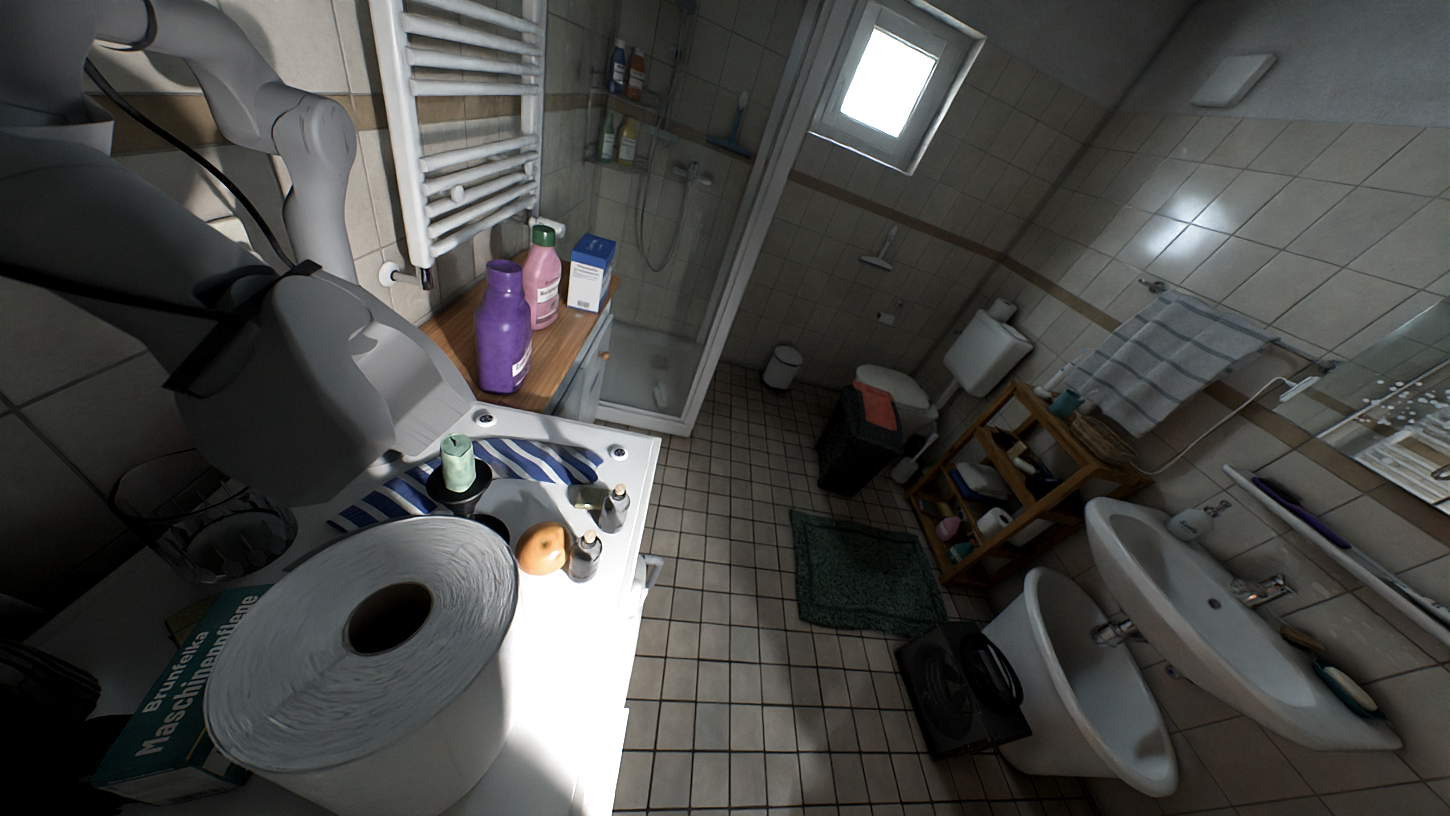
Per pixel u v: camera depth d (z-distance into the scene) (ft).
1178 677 3.730
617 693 2.021
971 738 3.744
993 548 5.267
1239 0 4.941
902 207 6.895
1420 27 3.554
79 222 0.587
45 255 0.577
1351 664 3.072
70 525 1.338
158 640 1.246
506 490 2.004
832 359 8.843
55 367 1.211
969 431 6.090
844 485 6.464
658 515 5.184
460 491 1.358
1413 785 2.737
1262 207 4.236
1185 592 3.692
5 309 1.092
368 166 2.121
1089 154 6.355
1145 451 4.659
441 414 0.920
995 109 6.068
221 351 0.669
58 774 1.013
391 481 1.824
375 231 2.287
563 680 1.503
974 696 3.768
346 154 1.274
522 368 2.686
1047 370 6.089
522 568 1.656
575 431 2.443
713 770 3.436
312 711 0.682
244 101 1.063
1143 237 5.277
